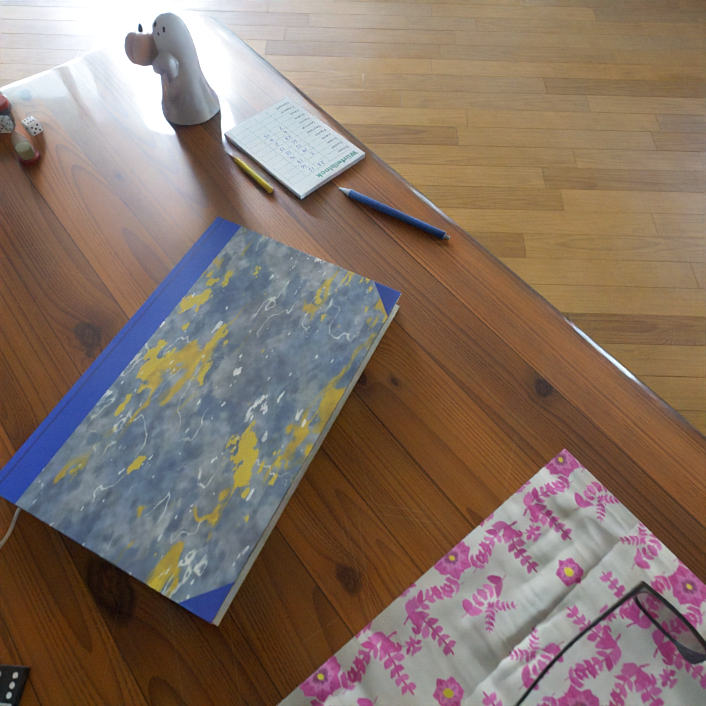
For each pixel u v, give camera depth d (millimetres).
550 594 435
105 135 694
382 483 478
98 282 581
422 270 594
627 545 454
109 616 424
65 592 433
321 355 511
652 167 1321
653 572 444
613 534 458
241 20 1607
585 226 1226
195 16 826
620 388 526
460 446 496
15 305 566
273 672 407
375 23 1607
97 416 478
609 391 524
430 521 463
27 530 455
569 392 523
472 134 1373
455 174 1302
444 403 516
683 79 1492
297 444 468
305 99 733
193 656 412
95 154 677
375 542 454
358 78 1479
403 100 1435
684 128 1393
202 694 400
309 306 538
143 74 756
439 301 574
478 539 455
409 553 450
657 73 1504
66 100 727
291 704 397
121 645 415
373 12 1635
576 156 1337
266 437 470
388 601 432
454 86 1466
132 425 475
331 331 524
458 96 1446
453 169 1311
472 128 1384
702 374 1044
